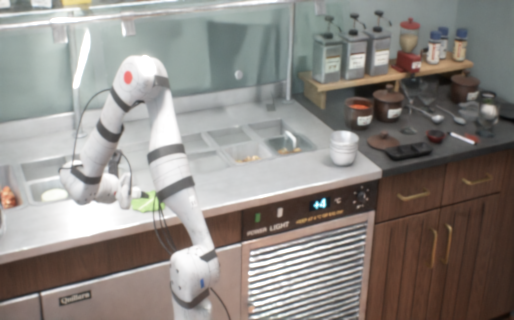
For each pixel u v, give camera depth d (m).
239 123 2.783
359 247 2.583
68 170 1.743
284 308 2.515
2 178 2.417
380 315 2.747
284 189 2.318
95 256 2.101
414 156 2.550
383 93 2.816
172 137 1.614
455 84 3.000
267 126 2.828
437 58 3.148
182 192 1.586
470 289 2.932
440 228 2.722
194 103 2.871
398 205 2.579
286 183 2.355
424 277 2.782
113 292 2.165
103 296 2.154
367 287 2.660
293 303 2.534
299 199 2.365
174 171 1.586
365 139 2.682
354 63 2.928
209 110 2.891
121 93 1.621
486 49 3.183
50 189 2.334
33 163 2.455
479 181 2.667
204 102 2.890
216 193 2.282
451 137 2.720
